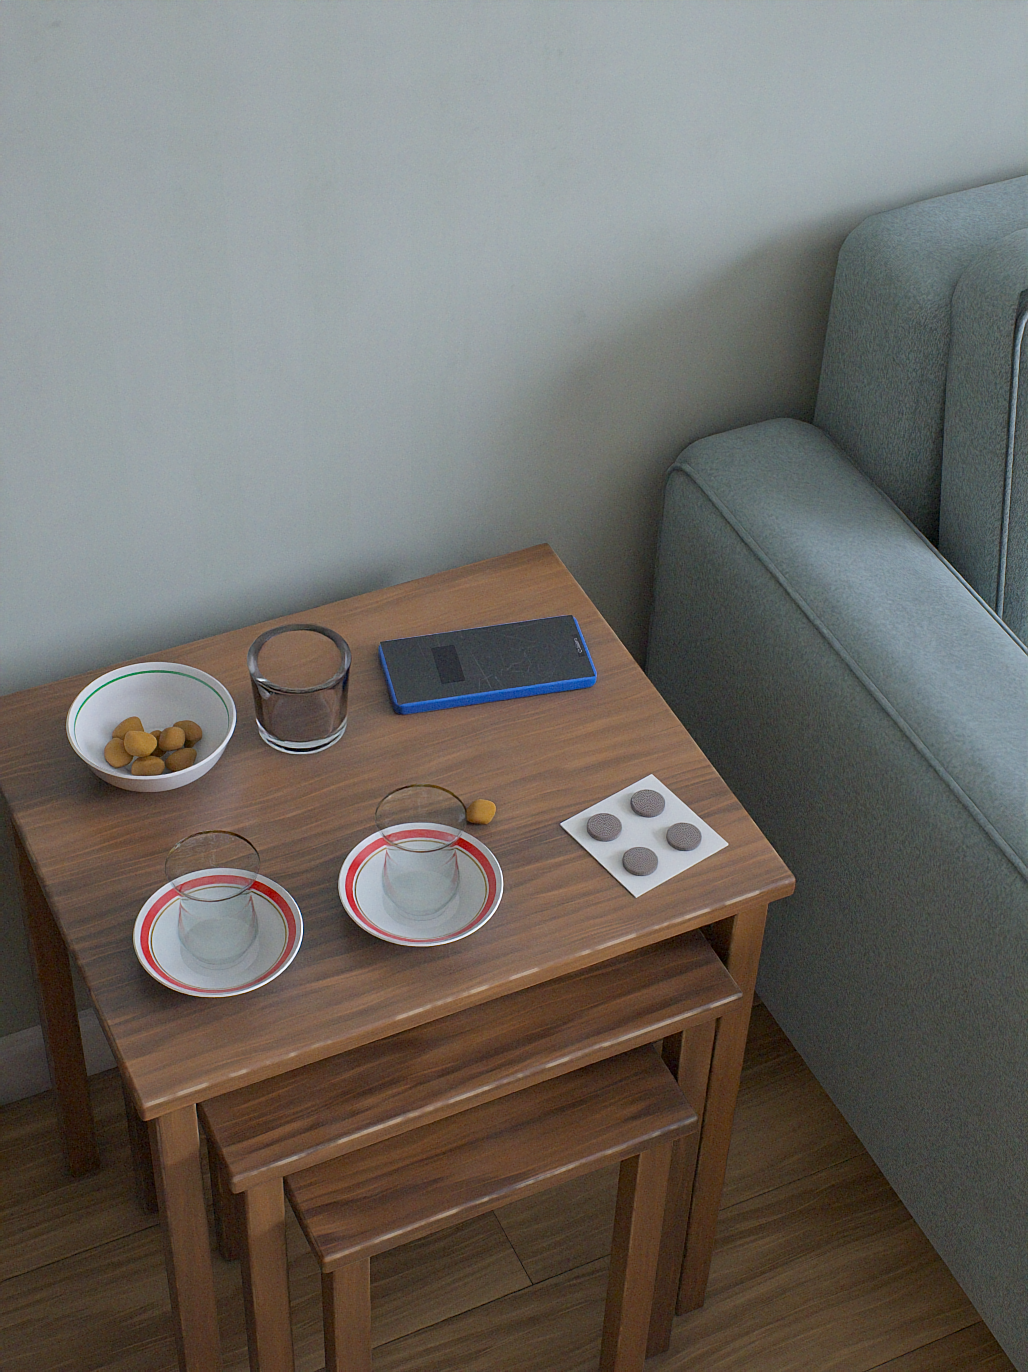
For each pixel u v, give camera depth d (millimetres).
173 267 1650
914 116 1864
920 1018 1775
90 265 1619
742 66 1756
